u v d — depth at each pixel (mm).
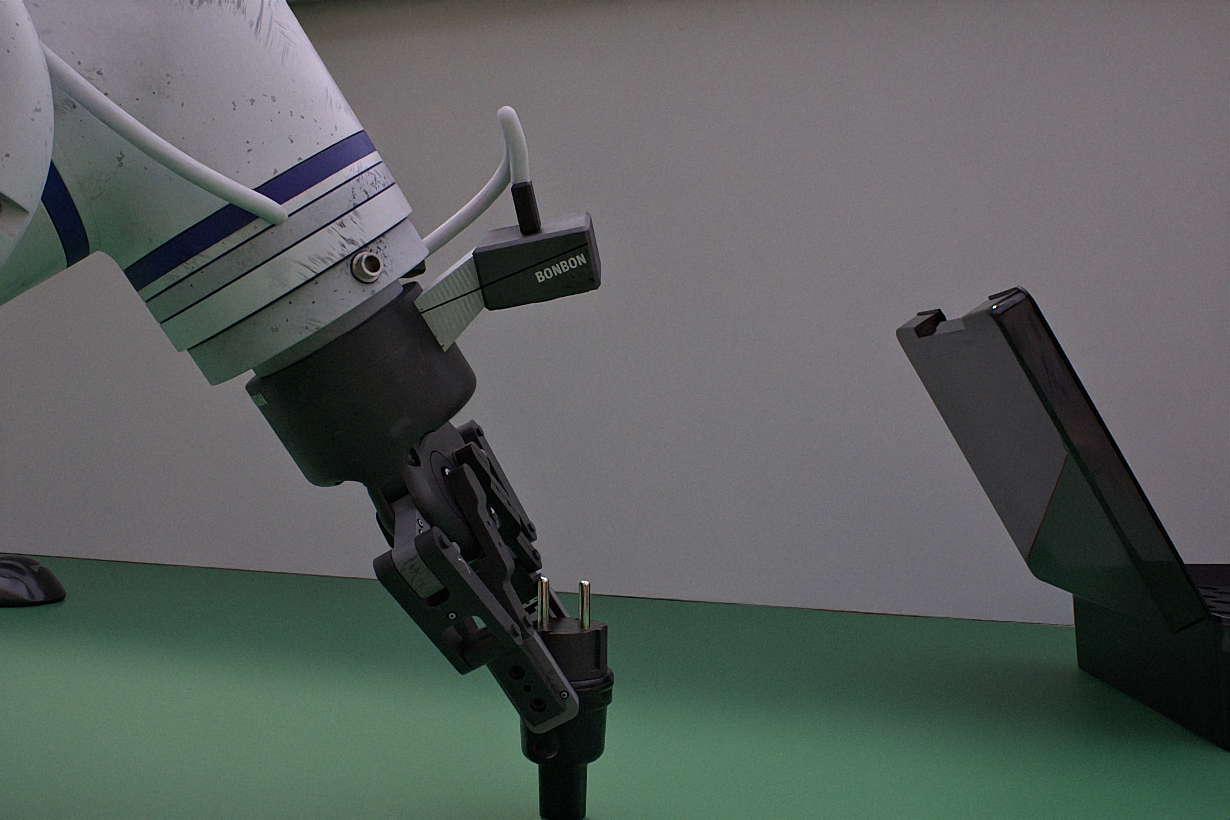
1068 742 614
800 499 1003
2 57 231
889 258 977
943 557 963
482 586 435
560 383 1078
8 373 1307
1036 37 936
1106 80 918
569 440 1076
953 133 958
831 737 622
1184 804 519
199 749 592
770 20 1010
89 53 375
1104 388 920
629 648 841
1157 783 547
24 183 236
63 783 537
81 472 1272
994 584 950
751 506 1018
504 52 1096
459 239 1113
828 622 943
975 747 605
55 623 913
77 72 374
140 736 613
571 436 1075
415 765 570
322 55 1164
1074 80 926
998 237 947
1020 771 565
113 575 1158
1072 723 650
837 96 990
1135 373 913
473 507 458
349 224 415
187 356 1222
